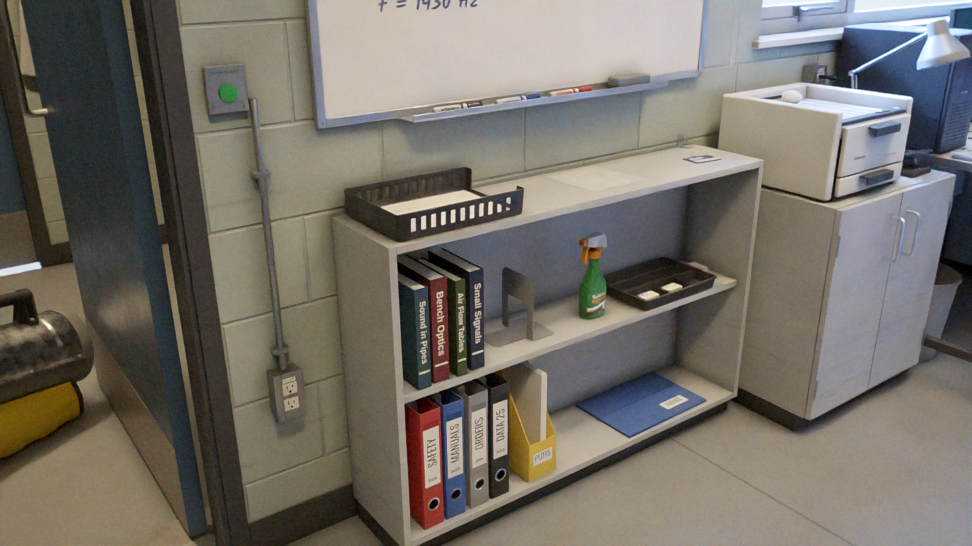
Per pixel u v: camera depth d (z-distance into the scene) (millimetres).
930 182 2423
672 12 2241
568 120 2159
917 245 2482
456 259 1908
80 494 2213
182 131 1586
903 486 2213
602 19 2103
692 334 2614
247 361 1816
